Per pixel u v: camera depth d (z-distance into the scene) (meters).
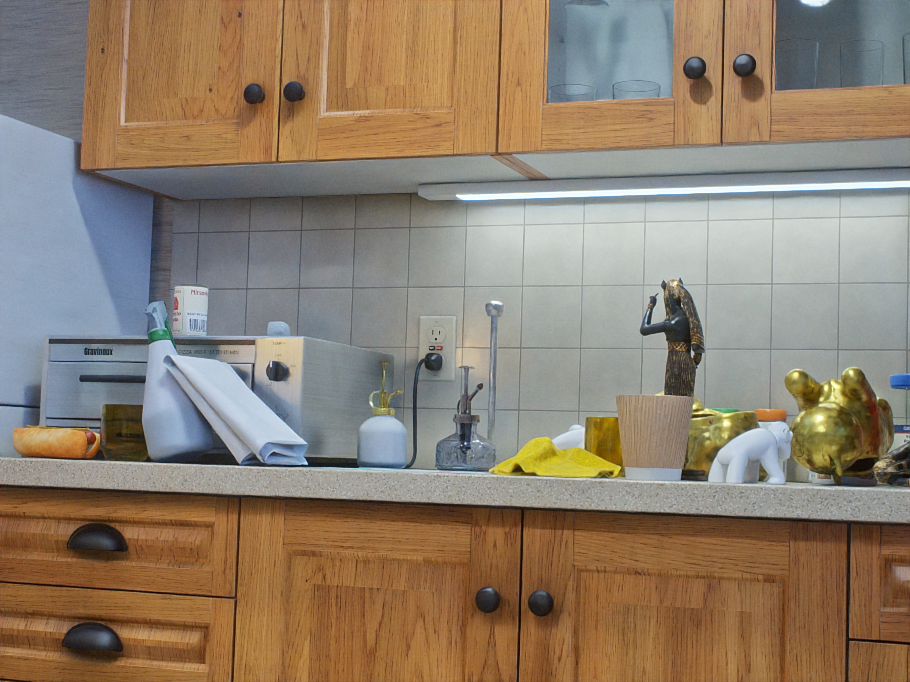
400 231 2.843
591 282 2.709
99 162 2.703
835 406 2.128
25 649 2.362
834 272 2.566
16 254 2.597
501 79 2.456
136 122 2.693
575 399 2.702
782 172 2.516
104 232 2.839
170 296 3.000
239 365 2.439
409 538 2.154
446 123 2.482
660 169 2.538
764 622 1.981
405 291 2.830
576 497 2.034
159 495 2.296
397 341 2.827
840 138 2.265
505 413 2.744
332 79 2.567
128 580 2.302
